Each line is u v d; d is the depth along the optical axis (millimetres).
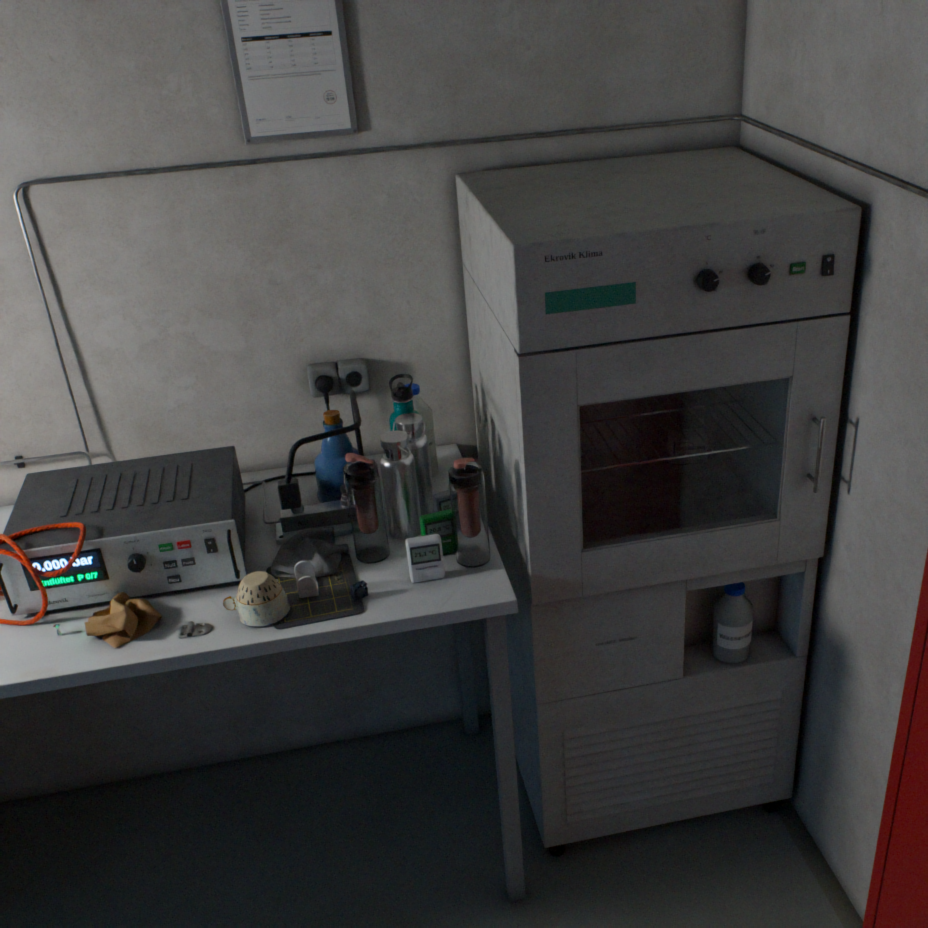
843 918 2506
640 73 2370
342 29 2187
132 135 2212
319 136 2279
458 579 2172
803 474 2231
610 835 2762
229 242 2360
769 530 2285
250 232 2359
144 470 2324
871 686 2268
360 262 2445
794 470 2221
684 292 1967
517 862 2529
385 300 2502
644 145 2452
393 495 2263
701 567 2295
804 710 2644
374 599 2124
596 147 2430
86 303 2359
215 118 2230
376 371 2584
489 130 2361
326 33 2184
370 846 2770
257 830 2838
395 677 3057
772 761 2670
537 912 2564
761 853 2687
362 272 2457
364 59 2235
